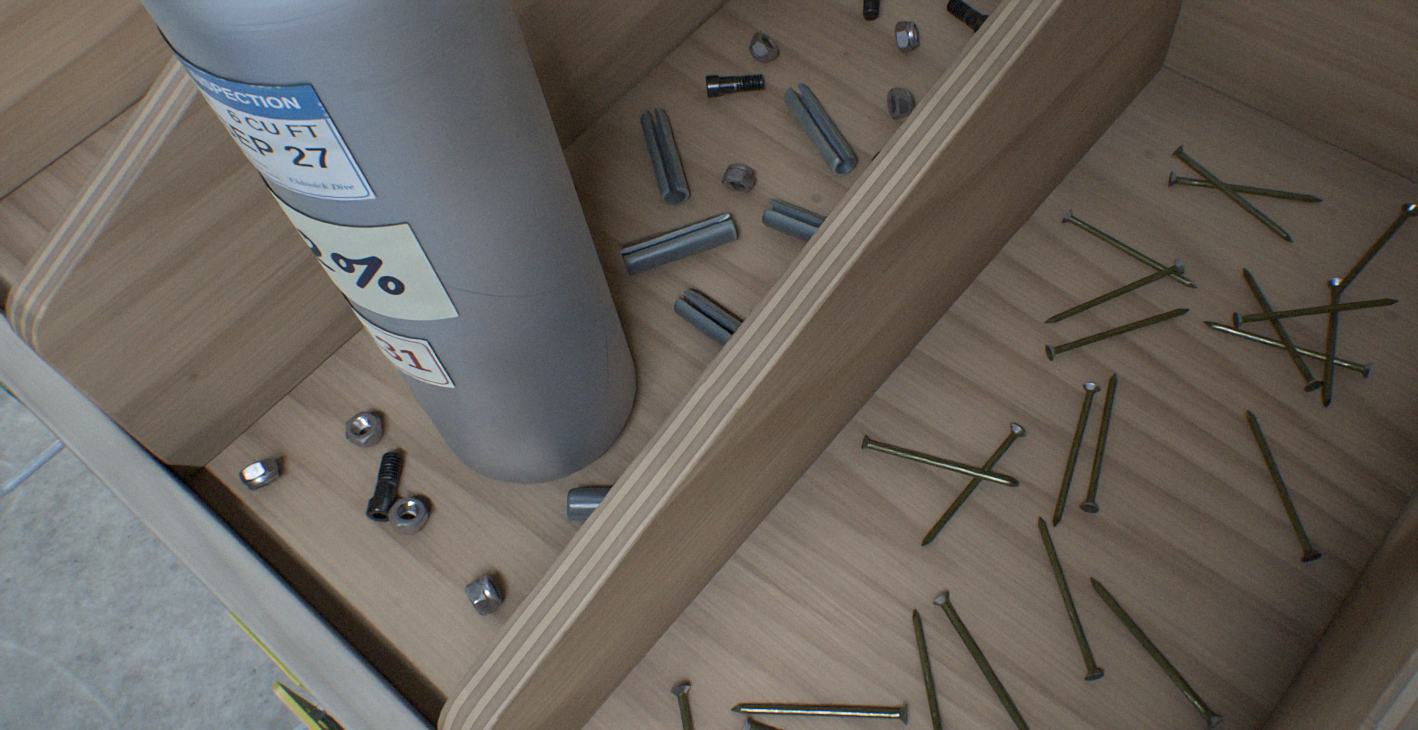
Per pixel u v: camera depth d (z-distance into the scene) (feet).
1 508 5.348
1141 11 1.561
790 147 1.789
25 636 5.024
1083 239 1.653
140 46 1.916
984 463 1.495
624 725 1.372
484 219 1.089
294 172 0.997
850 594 1.425
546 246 1.188
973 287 1.630
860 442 1.526
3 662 4.975
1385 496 1.426
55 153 1.904
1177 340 1.559
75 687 4.889
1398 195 1.640
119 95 1.933
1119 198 1.683
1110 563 1.415
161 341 1.430
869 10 1.885
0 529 5.294
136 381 1.434
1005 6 1.329
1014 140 1.445
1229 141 1.715
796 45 1.895
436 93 0.956
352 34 0.875
